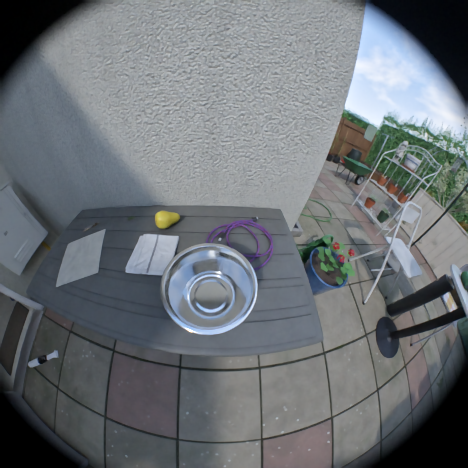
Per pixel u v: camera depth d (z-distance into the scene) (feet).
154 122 1.119
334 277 2.349
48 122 0.669
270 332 0.886
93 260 1.179
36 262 1.784
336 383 1.390
